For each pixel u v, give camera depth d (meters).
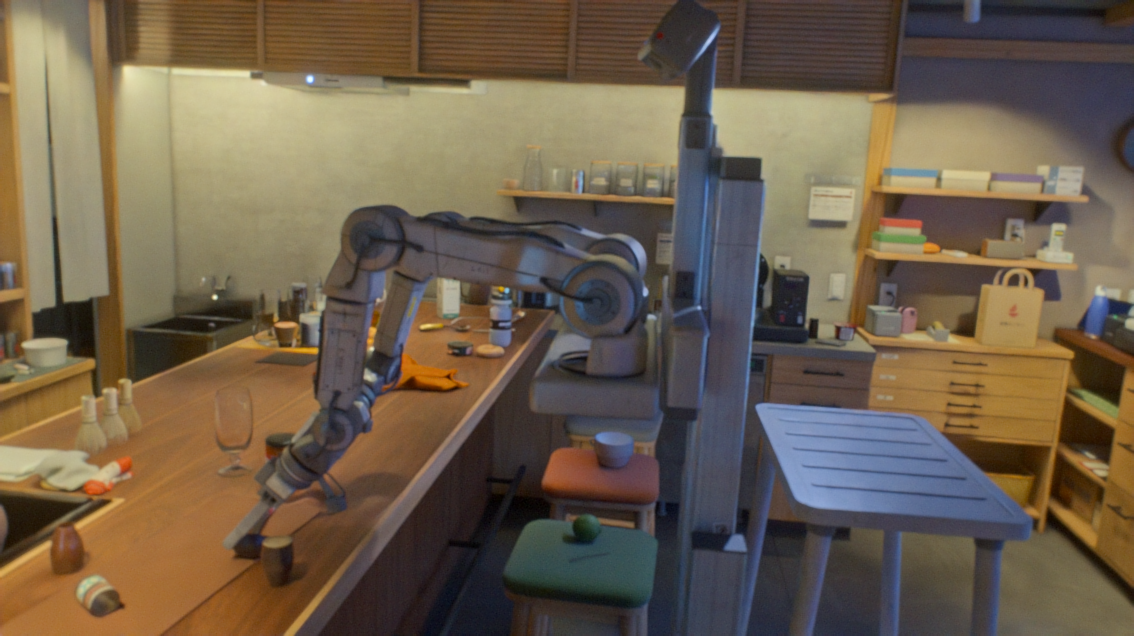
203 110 4.341
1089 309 3.745
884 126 3.949
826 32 3.524
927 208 3.995
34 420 3.089
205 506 1.494
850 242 4.065
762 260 3.767
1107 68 3.798
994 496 1.196
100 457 1.709
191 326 4.496
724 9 3.533
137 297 4.198
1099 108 3.831
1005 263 3.787
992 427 3.850
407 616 2.563
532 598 1.871
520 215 4.236
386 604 2.343
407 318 1.631
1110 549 3.427
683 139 1.278
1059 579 3.457
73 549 1.245
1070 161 3.884
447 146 4.221
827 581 3.344
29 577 1.232
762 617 3.051
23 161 3.413
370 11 3.712
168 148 4.370
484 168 4.217
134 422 1.931
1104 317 3.709
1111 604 3.270
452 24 3.707
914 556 3.602
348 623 2.048
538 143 4.163
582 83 3.685
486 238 1.153
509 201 4.231
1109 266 3.942
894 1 3.466
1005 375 3.809
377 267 1.176
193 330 4.498
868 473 1.271
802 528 3.805
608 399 1.106
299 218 4.379
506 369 2.581
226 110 4.326
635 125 4.092
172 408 2.046
